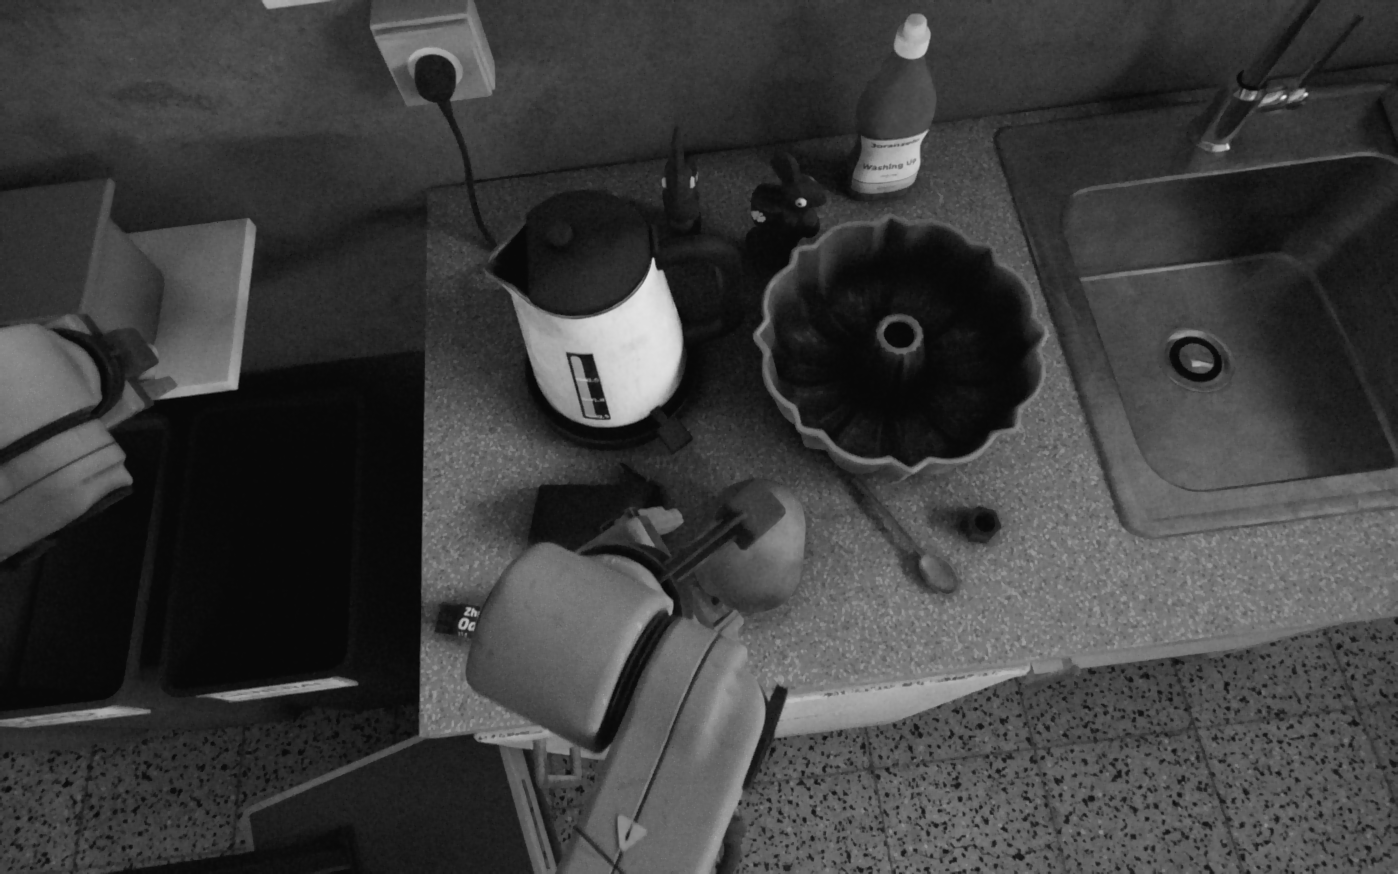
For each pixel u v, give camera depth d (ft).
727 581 2.311
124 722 4.462
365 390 4.678
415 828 4.330
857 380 2.672
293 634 4.826
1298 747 4.973
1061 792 4.947
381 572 4.199
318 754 5.261
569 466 2.737
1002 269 2.566
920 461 2.332
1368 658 5.146
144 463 4.679
